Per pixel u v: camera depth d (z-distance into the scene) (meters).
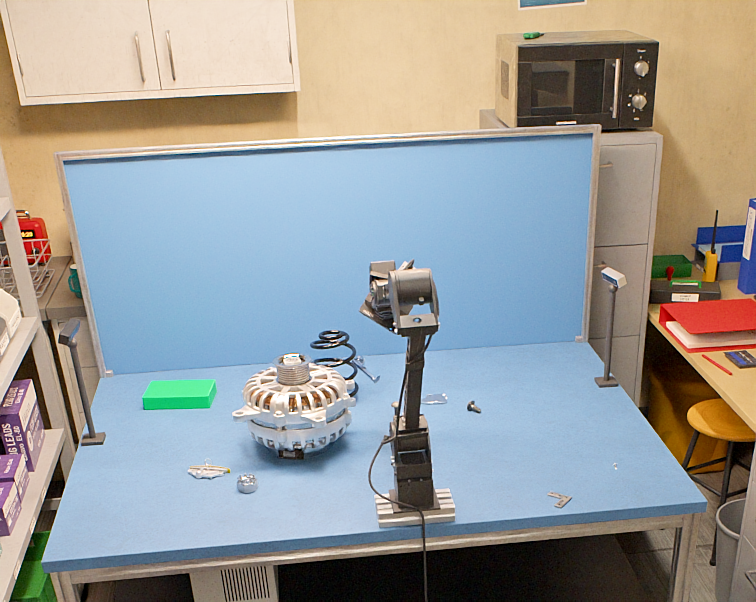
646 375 4.325
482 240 3.195
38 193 3.588
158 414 3.004
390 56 3.509
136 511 2.529
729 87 3.724
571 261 3.272
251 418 2.636
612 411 2.956
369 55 3.498
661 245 4.020
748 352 3.231
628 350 3.580
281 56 3.176
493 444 2.794
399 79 3.554
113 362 3.242
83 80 3.133
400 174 3.050
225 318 3.216
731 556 3.231
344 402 2.695
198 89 3.194
